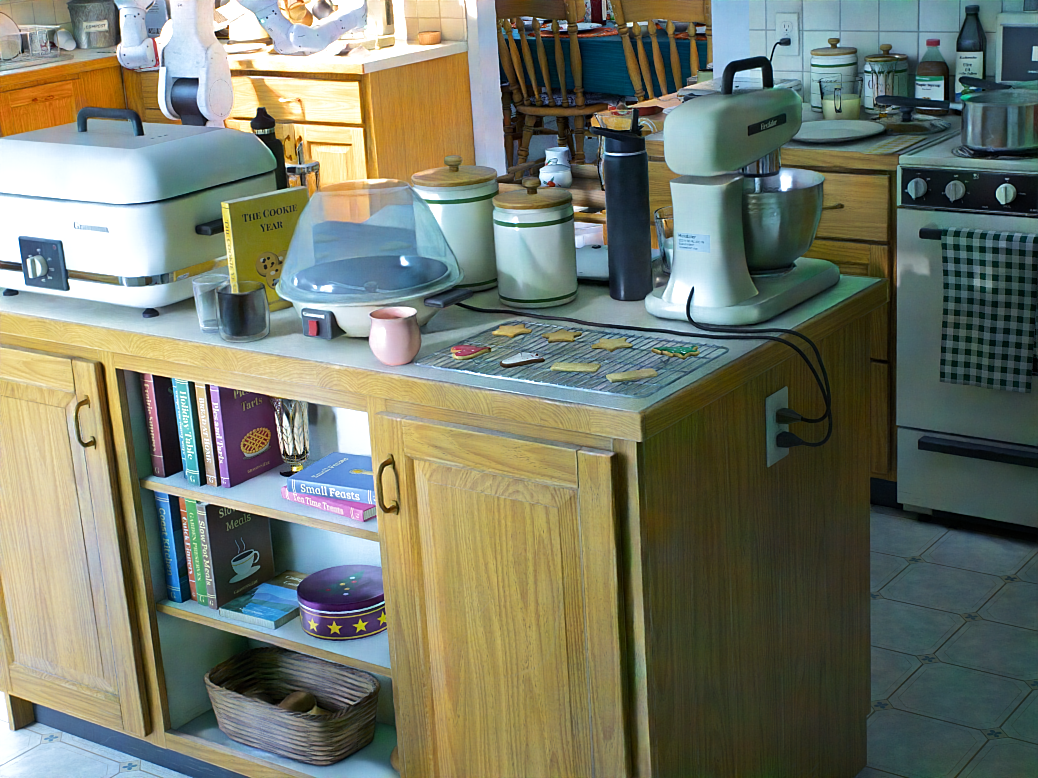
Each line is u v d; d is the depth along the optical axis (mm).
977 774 3193
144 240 2945
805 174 2961
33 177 3037
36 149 3083
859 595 3116
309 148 6616
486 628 2665
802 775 3016
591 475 2460
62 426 3134
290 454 3077
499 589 2627
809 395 2849
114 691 3278
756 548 2765
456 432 2586
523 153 8289
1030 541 4176
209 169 3023
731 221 2752
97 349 3047
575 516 2509
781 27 4812
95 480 3119
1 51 6821
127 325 2993
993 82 4347
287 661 3327
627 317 2851
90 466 3116
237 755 3145
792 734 2962
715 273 2753
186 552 3173
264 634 3048
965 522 4309
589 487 2468
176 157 2989
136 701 3233
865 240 4185
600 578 2503
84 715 3341
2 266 3148
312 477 2951
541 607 2588
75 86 6908
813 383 2855
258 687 3353
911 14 4594
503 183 4886
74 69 6866
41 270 3055
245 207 2946
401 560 2728
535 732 2666
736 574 2721
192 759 3335
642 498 2458
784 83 4468
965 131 4010
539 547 2557
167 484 3091
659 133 4517
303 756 3128
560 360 2643
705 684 2683
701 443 2576
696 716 2673
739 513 2703
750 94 2774
